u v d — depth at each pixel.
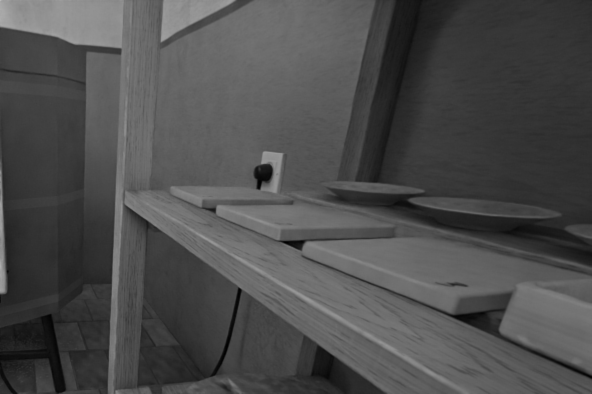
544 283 0.190
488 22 0.525
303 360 0.824
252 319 1.084
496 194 0.523
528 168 0.490
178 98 1.516
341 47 0.760
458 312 0.219
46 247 1.117
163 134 1.682
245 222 0.402
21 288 1.105
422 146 0.616
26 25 1.738
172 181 1.604
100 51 1.815
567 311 0.172
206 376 1.369
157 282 1.821
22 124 0.980
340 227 0.367
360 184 0.634
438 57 0.588
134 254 0.665
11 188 1.008
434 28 0.592
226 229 0.397
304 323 0.240
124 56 0.585
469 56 0.548
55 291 1.176
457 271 0.253
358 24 0.721
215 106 1.241
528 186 0.490
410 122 0.633
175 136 1.557
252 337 1.087
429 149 0.605
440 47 0.585
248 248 0.335
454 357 0.178
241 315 1.137
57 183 1.083
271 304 0.271
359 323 0.208
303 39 0.858
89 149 1.944
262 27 0.996
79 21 1.765
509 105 0.506
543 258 0.341
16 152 0.990
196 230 0.389
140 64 0.574
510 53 0.503
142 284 0.685
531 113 0.485
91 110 1.889
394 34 0.617
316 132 0.830
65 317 1.780
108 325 1.721
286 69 0.914
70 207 1.176
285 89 0.920
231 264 0.320
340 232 0.368
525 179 0.493
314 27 0.826
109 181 2.008
